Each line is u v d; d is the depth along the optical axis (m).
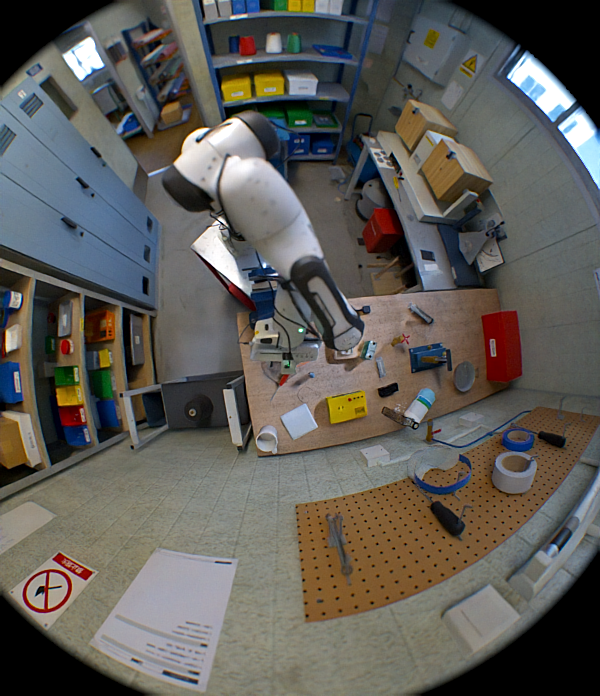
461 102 0.483
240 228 0.292
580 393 0.332
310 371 0.823
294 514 0.446
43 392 0.755
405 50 0.431
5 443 0.306
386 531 0.300
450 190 0.716
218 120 1.346
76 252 0.741
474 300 0.844
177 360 1.672
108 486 0.525
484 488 0.290
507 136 0.373
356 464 0.650
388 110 1.141
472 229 0.932
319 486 0.562
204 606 0.167
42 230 0.494
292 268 0.320
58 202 0.546
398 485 0.444
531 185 0.403
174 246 1.739
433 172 0.753
